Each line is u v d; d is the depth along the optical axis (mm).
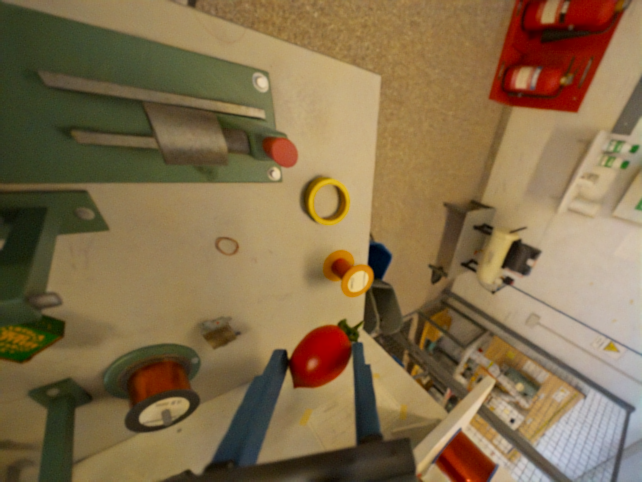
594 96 1711
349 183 536
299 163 447
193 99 301
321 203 516
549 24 1623
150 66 277
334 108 439
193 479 117
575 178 1698
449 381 2037
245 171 387
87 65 251
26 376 350
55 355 359
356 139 496
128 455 477
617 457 1752
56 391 370
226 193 397
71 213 294
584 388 2398
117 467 460
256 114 349
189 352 479
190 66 296
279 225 481
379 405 643
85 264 332
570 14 1522
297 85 386
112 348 401
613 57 1592
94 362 395
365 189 573
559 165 1977
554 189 2053
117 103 275
